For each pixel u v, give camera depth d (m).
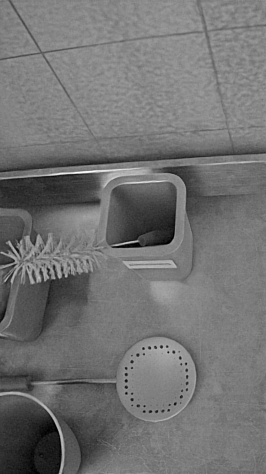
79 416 0.806
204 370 0.784
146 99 0.737
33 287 0.834
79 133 0.827
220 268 0.836
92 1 0.579
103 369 0.824
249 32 0.603
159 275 0.824
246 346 0.781
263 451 0.720
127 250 0.721
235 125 0.775
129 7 0.583
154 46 0.639
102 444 0.781
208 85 0.698
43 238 0.939
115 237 0.771
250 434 0.734
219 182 0.841
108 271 0.884
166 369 0.791
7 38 0.641
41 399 0.831
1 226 0.856
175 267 0.777
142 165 0.823
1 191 0.927
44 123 0.808
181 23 0.600
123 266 0.880
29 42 0.646
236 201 0.871
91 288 0.880
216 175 0.822
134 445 0.769
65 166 0.924
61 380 0.808
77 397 0.818
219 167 0.800
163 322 0.828
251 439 0.731
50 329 0.872
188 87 0.705
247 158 0.782
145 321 0.836
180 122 0.780
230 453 0.731
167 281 0.851
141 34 0.621
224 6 0.570
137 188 0.769
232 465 0.724
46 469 0.782
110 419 0.792
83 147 0.864
